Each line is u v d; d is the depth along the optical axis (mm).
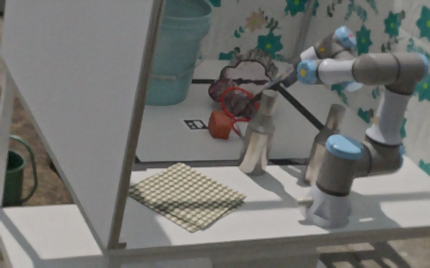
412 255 3617
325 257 3462
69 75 2063
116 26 1786
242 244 2019
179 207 2058
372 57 2011
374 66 2003
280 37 3063
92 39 1916
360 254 3539
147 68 1690
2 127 2735
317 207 2133
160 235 1955
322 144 2262
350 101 2857
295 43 3103
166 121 2484
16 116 3984
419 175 2517
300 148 2511
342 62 2122
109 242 1853
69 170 2073
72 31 2038
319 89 2955
